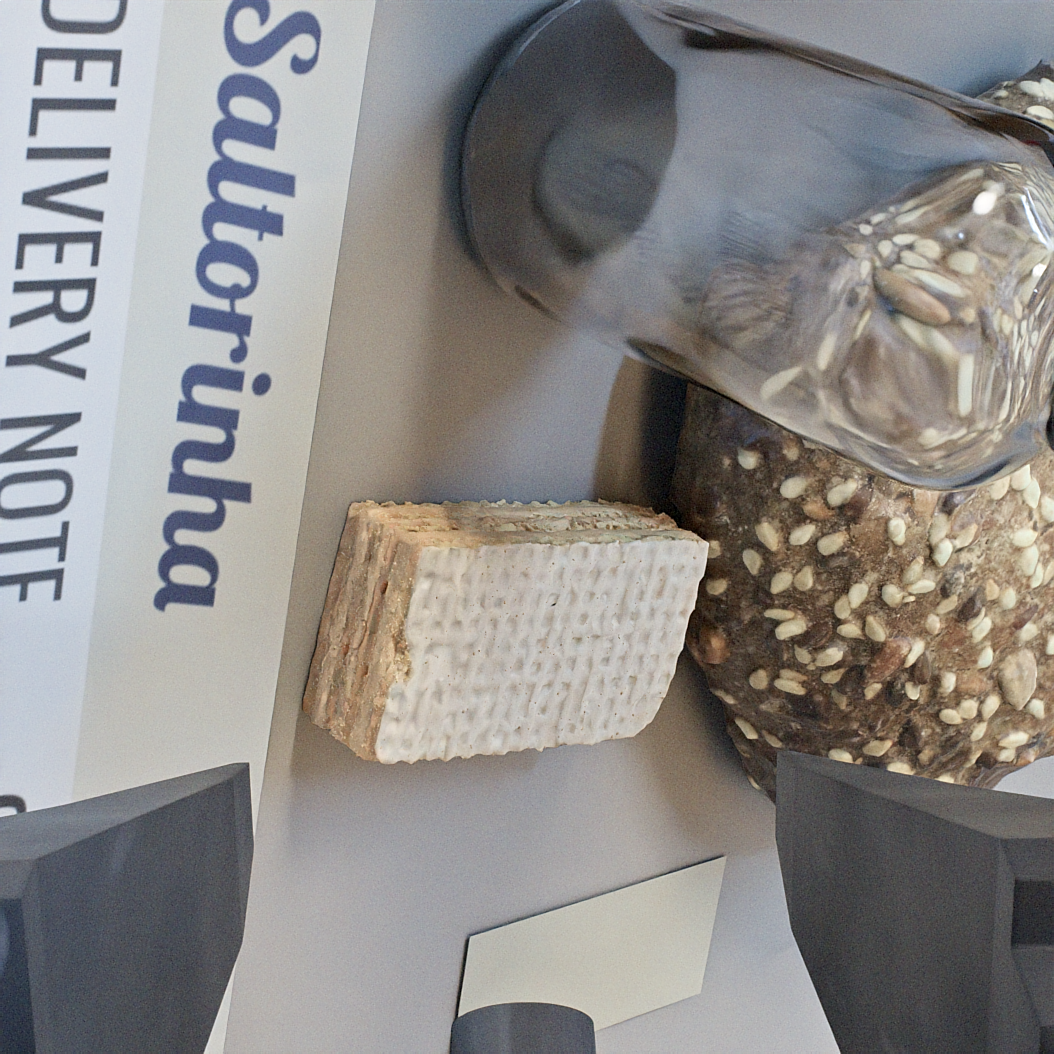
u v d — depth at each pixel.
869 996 0.224
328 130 0.269
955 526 0.315
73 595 0.270
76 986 0.196
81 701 0.276
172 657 0.282
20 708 0.270
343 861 0.317
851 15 0.321
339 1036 0.329
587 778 0.343
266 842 0.307
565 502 0.319
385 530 0.290
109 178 0.253
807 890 0.243
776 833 0.262
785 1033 0.400
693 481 0.318
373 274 0.284
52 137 0.247
